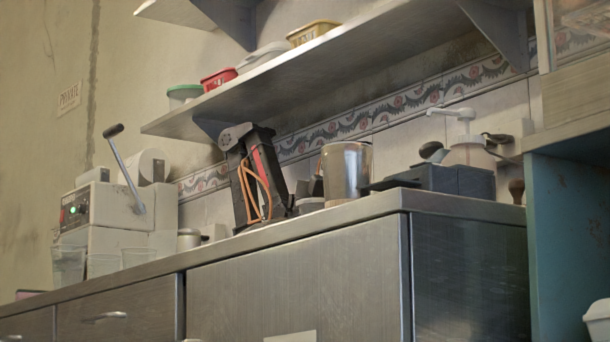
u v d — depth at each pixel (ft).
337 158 6.170
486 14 7.442
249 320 6.536
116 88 12.713
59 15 14.478
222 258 6.865
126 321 7.805
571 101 5.732
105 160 12.707
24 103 15.104
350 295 5.800
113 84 12.794
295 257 6.239
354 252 5.818
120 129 10.360
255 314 6.492
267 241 6.472
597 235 6.003
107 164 12.649
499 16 7.511
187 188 11.053
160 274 7.472
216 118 9.981
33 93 14.869
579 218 5.944
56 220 13.667
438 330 5.568
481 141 6.953
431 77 8.297
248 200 9.275
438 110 6.935
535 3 6.026
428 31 7.982
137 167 10.971
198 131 10.367
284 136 9.780
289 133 9.789
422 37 8.098
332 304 5.913
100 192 10.504
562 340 5.694
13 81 15.593
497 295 5.841
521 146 5.857
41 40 14.894
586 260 5.913
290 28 9.937
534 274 5.693
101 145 12.847
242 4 10.401
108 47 13.047
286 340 6.208
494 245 5.897
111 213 10.527
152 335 7.471
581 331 5.788
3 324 9.778
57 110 14.050
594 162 6.054
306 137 9.508
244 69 9.234
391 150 8.590
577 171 6.007
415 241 5.595
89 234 10.390
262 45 10.279
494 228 5.921
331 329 5.893
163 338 7.343
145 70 12.165
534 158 5.830
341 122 9.134
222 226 10.371
